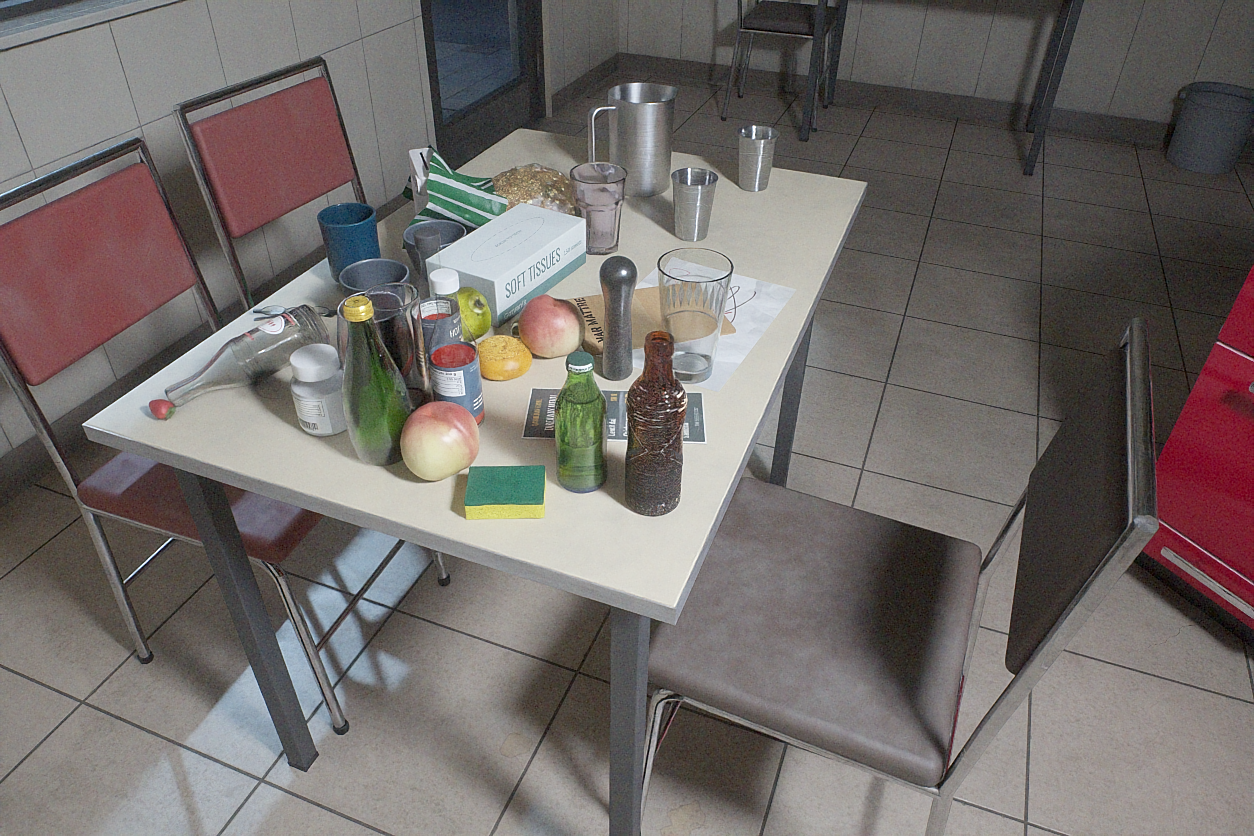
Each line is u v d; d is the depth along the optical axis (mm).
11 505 1970
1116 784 1476
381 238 1394
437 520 885
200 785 1445
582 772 1480
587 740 1528
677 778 1474
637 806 1161
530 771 1479
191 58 2174
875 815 1427
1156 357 2560
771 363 1126
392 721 1550
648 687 1618
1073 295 2851
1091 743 1538
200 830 1384
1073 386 2430
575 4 4105
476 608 1760
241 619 1239
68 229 1287
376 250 1242
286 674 1350
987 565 1264
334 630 1455
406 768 1479
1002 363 2517
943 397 2376
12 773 1453
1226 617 1727
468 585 1808
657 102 1444
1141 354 927
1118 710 1594
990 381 2442
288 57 2481
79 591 1773
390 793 1442
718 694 1069
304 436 989
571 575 831
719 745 1525
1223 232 3273
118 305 1377
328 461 955
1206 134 3667
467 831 1394
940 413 2317
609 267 996
